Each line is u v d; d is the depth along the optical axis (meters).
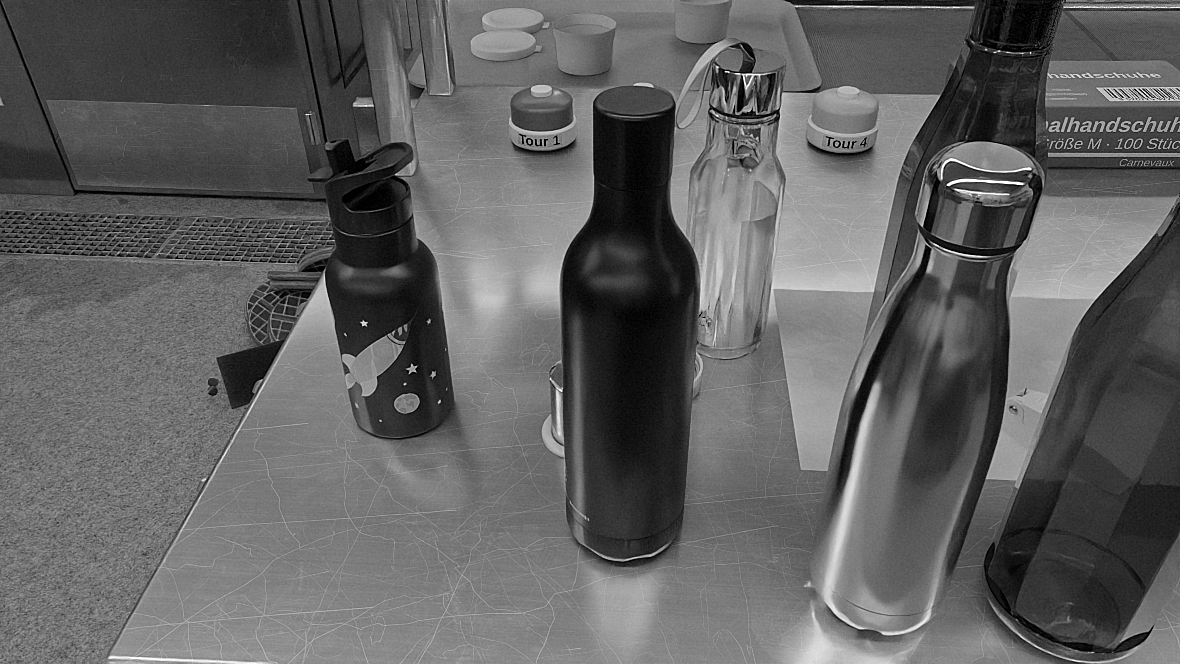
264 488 0.593
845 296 0.761
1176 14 1.425
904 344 0.401
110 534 1.745
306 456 0.615
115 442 1.943
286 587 0.531
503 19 1.402
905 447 0.417
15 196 2.796
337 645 0.500
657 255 0.427
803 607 0.518
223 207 2.742
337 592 0.528
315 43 2.578
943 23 1.410
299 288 2.110
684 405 0.482
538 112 0.951
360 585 0.531
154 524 1.763
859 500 0.449
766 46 1.332
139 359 2.166
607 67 1.256
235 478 0.600
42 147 2.704
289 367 0.691
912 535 0.444
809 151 0.977
